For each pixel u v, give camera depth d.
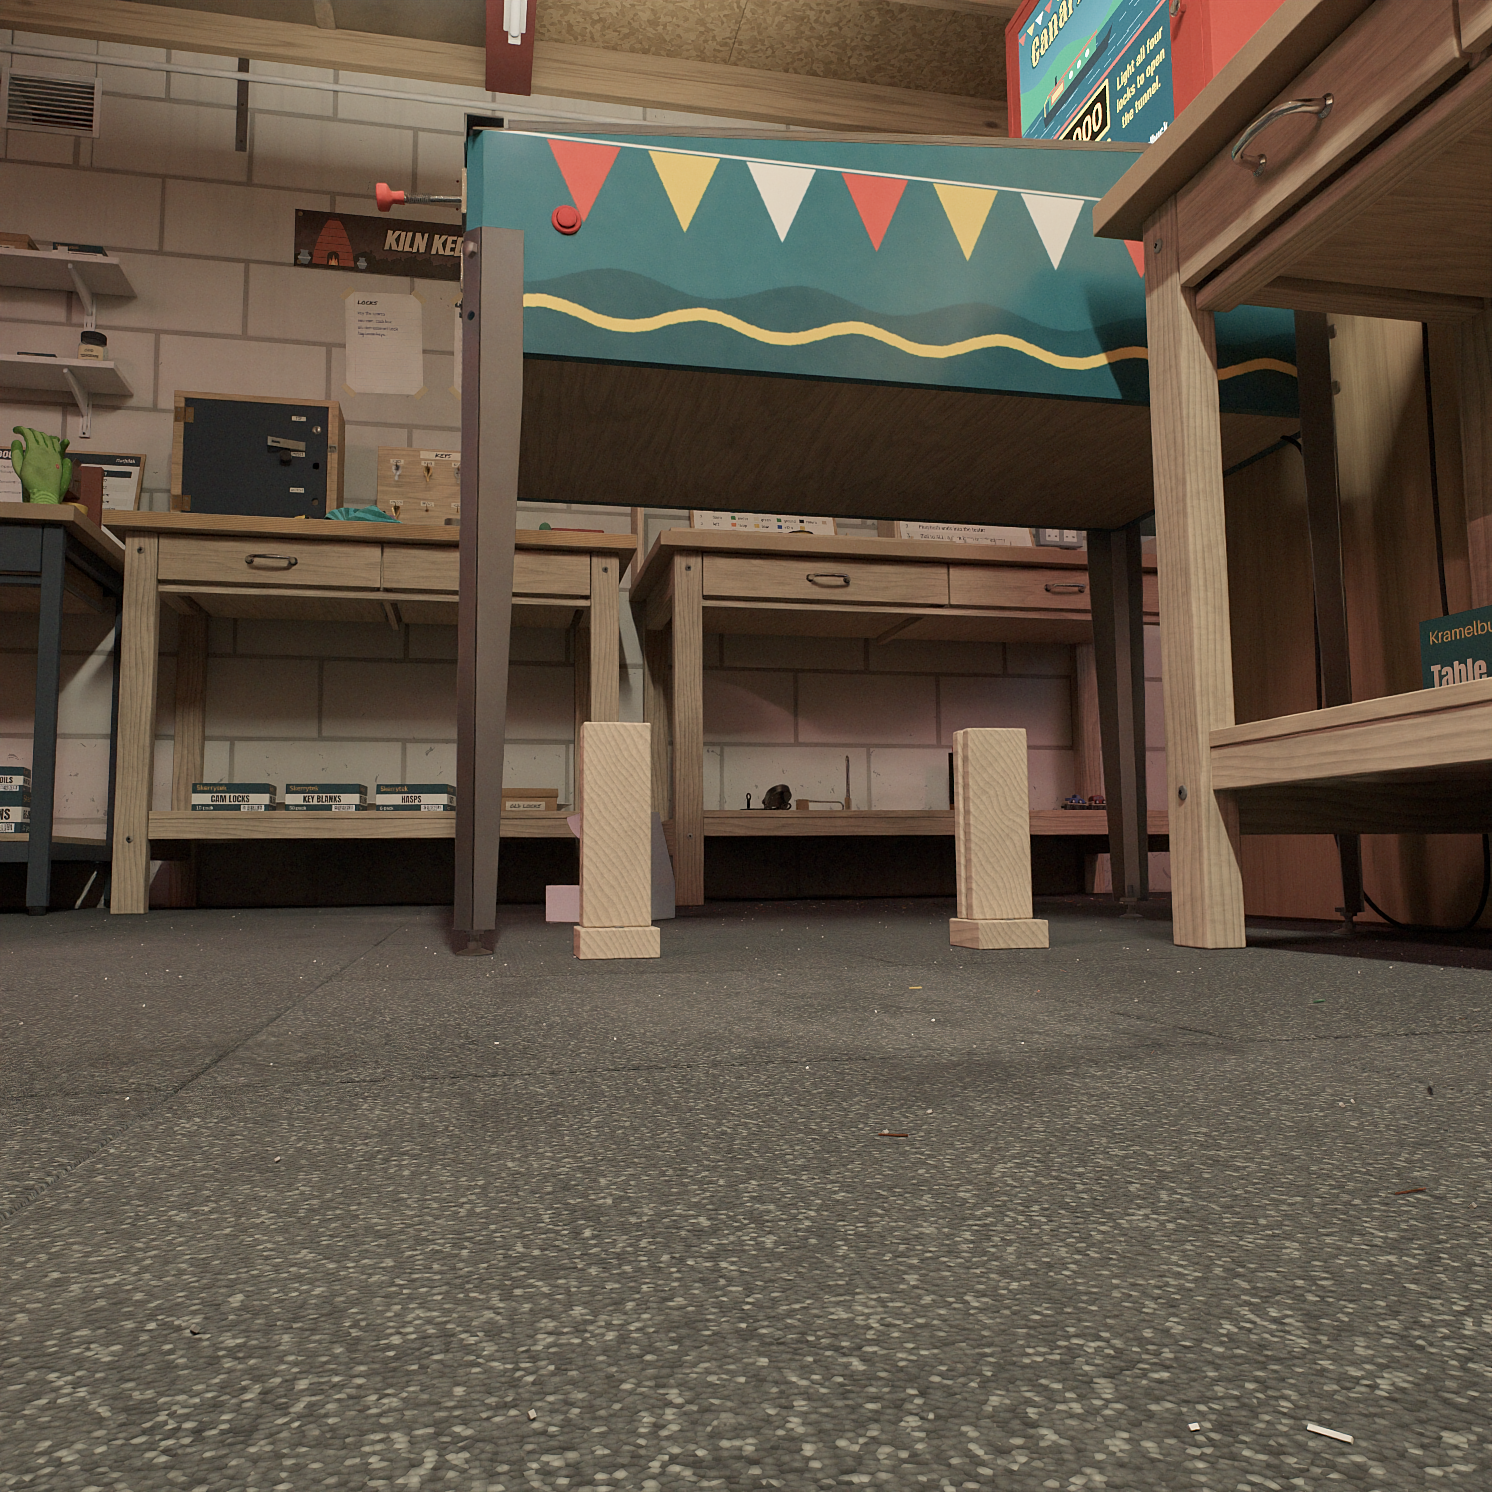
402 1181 0.355
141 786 2.728
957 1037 0.640
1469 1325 0.237
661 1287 0.263
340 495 3.257
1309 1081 0.502
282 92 3.508
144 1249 0.293
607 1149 0.393
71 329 3.323
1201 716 1.288
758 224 1.428
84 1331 0.241
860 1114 0.444
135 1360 0.226
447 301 3.548
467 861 1.290
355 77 3.556
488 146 1.369
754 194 1.431
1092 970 1.034
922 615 3.150
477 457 1.330
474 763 1.298
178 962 1.229
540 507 3.548
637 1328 0.240
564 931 1.763
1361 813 1.338
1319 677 1.623
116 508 3.214
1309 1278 0.265
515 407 1.343
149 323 3.367
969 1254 0.283
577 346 1.368
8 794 2.774
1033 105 2.076
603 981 0.977
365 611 3.205
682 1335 0.236
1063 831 3.146
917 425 1.592
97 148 3.383
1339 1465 0.183
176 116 3.437
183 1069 0.561
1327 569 1.543
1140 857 2.041
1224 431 1.625
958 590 3.138
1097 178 1.531
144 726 2.741
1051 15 2.014
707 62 3.747
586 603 3.001
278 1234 0.304
